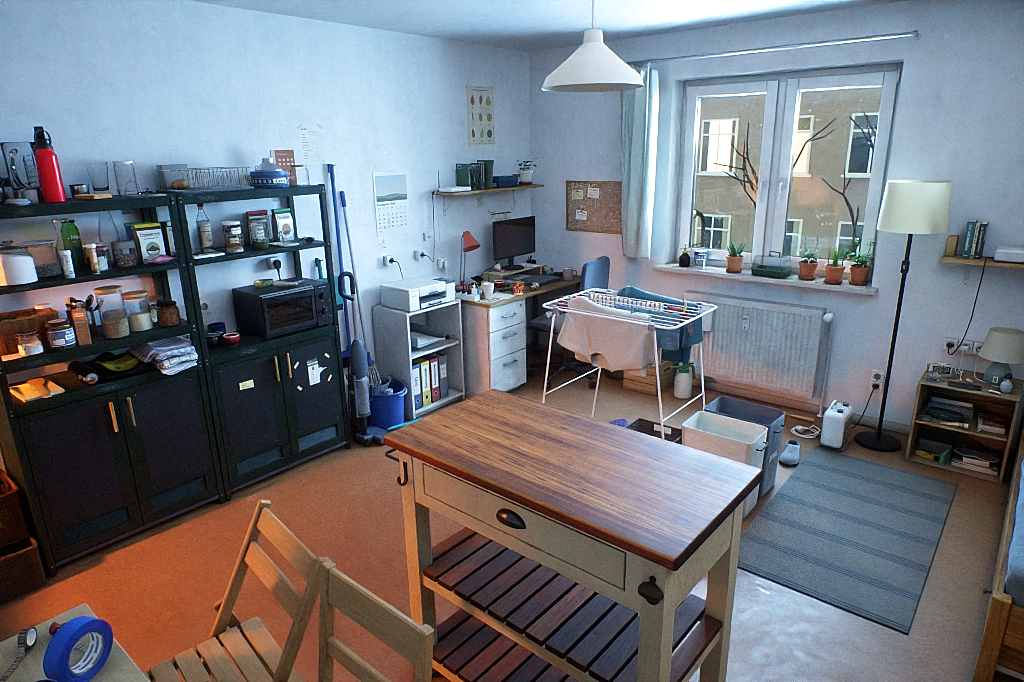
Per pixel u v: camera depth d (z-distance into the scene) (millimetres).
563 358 5006
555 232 5383
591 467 1770
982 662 2118
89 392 2786
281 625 2489
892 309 3886
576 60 2092
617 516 1534
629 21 3943
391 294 4238
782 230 4330
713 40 4198
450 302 4410
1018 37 3232
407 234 4492
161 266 2926
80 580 2774
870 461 3661
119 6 2939
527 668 2102
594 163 4988
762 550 2875
